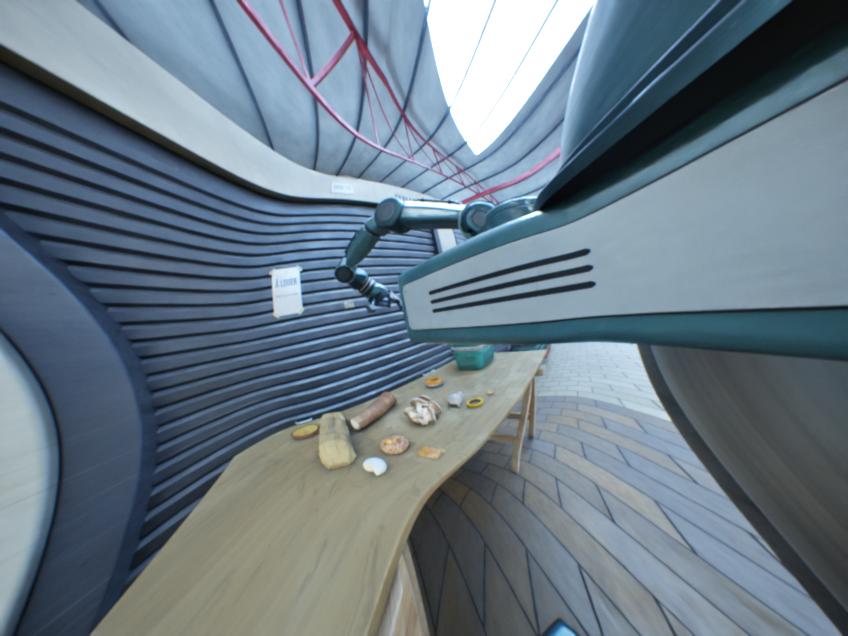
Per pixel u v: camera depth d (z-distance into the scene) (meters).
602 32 0.075
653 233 0.056
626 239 0.059
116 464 0.650
